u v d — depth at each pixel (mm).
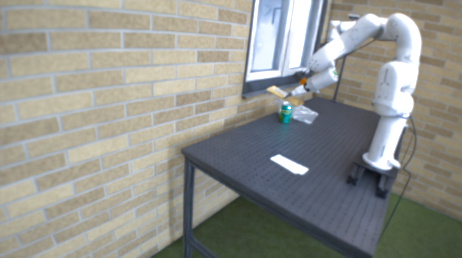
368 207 759
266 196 769
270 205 760
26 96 632
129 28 814
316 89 1131
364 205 767
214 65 1205
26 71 612
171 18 930
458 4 1463
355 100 2181
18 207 690
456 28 1526
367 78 2067
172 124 1116
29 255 752
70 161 798
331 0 2081
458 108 1644
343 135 1349
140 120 975
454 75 1616
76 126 780
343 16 2071
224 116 1407
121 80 857
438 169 1827
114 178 963
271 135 1240
